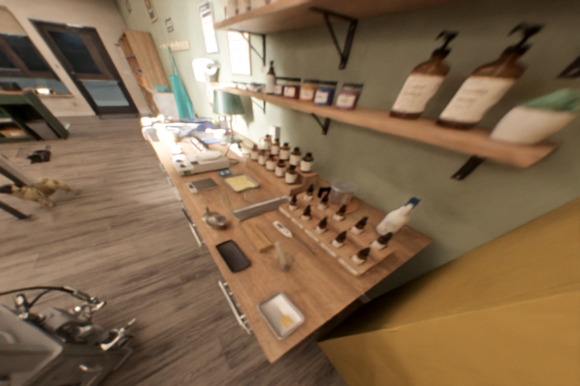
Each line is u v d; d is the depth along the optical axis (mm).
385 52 552
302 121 962
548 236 311
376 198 802
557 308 181
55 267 1306
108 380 860
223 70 1406
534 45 359
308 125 939
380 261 580
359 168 805
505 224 505
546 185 420
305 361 959
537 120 306
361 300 1230
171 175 955
